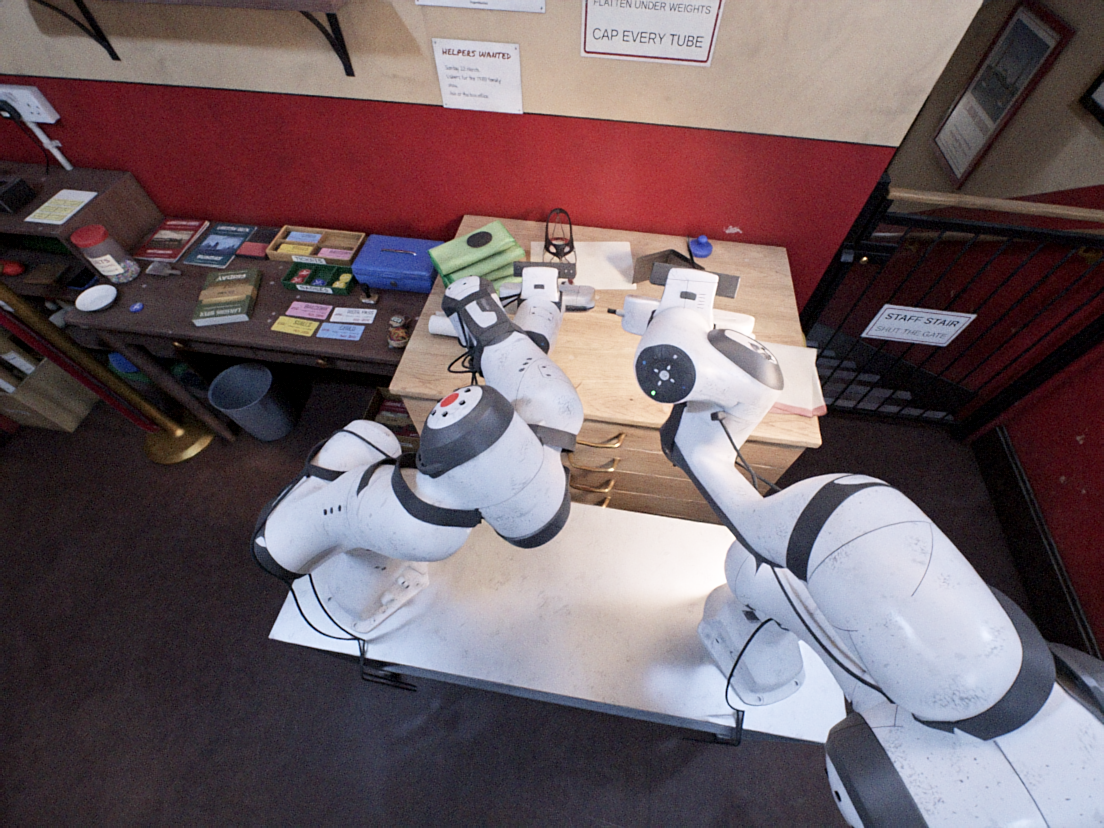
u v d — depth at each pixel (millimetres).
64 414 1984
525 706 1504
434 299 1257
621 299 1270
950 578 309
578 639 909
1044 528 1691
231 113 1301
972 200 1230
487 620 925
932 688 290
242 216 1596
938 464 2017
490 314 700
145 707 1479
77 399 2028
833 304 3467
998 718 287
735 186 1279
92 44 1195
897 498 365
